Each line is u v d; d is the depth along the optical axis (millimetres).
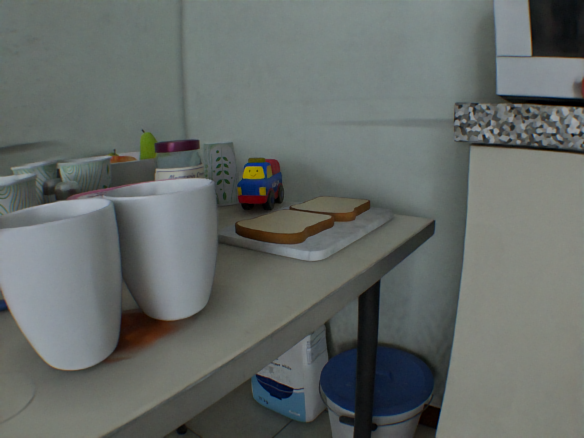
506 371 413
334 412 841
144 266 248
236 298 319
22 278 171
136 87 1225
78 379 202
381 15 897
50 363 199
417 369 941
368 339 565
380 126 974
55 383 195
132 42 1177
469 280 423
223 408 1185
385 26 899
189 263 259
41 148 986
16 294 174
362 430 613
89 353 204
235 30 1182
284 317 285
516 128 334
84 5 1003
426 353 1033
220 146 667
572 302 354
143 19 1192
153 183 311
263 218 490
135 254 246
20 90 900
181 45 1345
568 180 336
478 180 394
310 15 1013
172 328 268
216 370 224
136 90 1227
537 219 364
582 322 350
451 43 817
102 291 203
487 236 400
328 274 364
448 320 974
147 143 735
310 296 319
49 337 186
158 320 279
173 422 197
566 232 347
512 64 401
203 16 1253
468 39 791
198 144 545
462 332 440
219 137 1327
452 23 802
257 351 253
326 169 1099
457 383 456
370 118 985
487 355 425
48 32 931
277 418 1140
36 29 898
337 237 441
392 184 991
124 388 199
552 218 354
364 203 558
